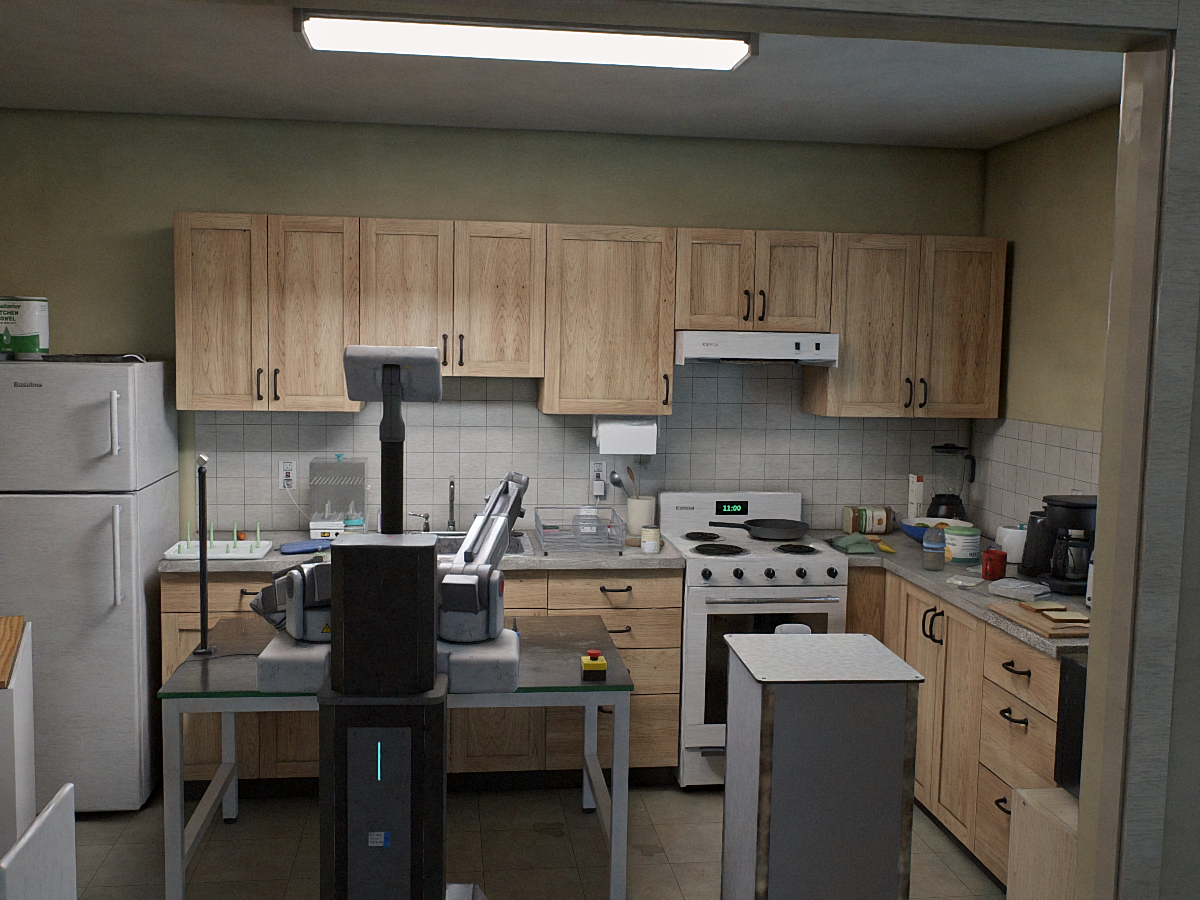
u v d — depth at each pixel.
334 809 2.525
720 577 4.273
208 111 4.410
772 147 4.819
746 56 3.134
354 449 4.710
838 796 2.937
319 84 3.893
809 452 4.960
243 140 4.546
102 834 3.934
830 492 4.989
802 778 2.924
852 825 2.948
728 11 1.524
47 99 4.235
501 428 4.780
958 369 4.676
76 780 3.997
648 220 4.781
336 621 2.526
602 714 4.319
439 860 2.583
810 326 4.572
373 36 2.985
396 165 4.630
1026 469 4.571
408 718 2.516
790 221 4.859
